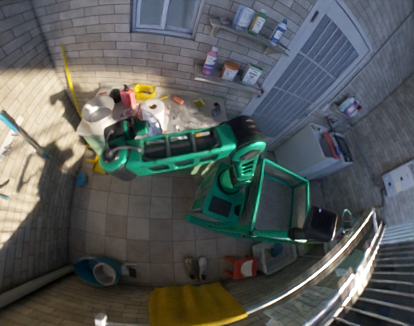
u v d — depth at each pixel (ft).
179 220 4.395
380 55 1.889
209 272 3.592
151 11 1.895
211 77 2.820
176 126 3.044
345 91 3.559
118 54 2.400
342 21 1.609
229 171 2.526
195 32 2.397
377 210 3.340
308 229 0.831
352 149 5.580
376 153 4.061
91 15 1.429
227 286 3.012
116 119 2.688
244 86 3.045
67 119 3.130
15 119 1.095
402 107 2.545
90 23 1.563
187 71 3.111
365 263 1.520
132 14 1.809
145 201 4.371
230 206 2.739
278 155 7.118
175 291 1.123
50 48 1.534
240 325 1.170
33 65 1.262
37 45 1.151
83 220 3.147
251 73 2.857
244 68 3.115
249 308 0.728
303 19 1.870
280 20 1.997
